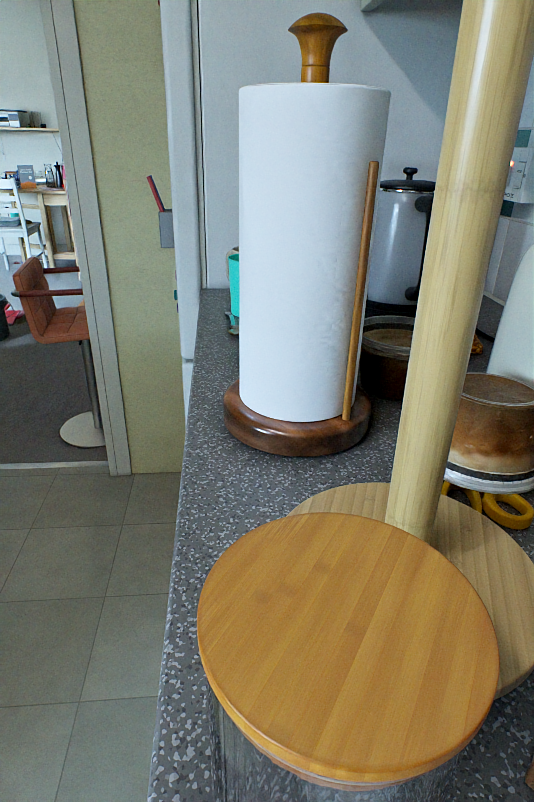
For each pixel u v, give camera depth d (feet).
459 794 0.789
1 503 5.910
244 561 0.648
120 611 4.602
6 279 14.979
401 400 1.991
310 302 1.423
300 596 0.600
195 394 2.000
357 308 1.457
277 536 0.690
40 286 6.411
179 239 3.268
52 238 15.598
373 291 2.831
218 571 0.632
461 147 0.687
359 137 1.256
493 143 0.672
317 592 0.606
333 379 1.562
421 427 0.892
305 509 1.273
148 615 4.570
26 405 8.055
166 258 5.272
